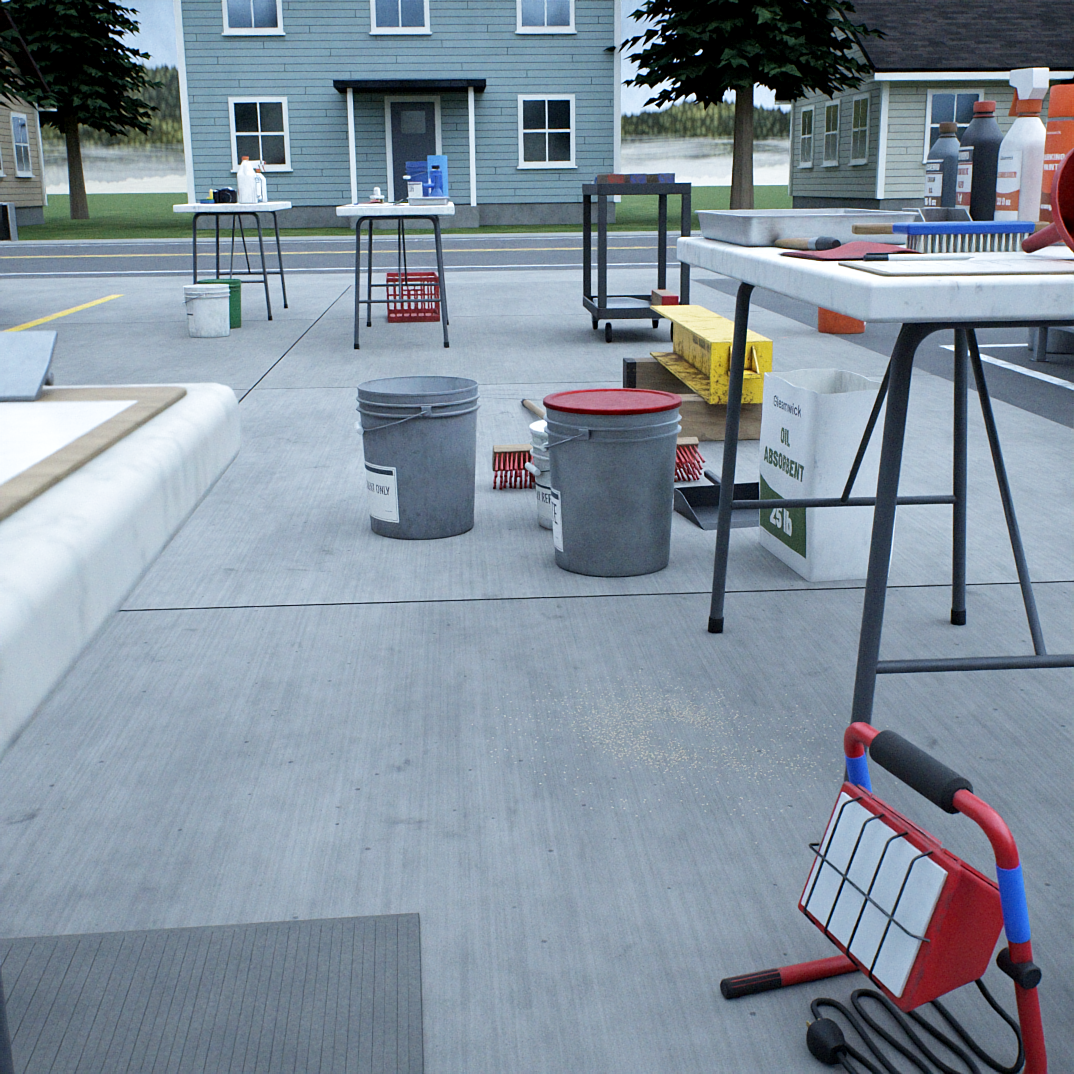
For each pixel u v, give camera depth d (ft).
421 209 22.393
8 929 5.167
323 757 6.688
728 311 29.376
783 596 9.186
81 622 1.350
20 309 32.034
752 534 10.808
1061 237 5.329
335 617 8.857
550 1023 4.547
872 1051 4.363
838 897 4.295
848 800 4.388
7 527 1.371
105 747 6.840
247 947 4.982
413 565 10.046
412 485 10.624
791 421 9.651
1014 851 3.825
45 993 4.719
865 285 4.605
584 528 9.622
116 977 4.810
